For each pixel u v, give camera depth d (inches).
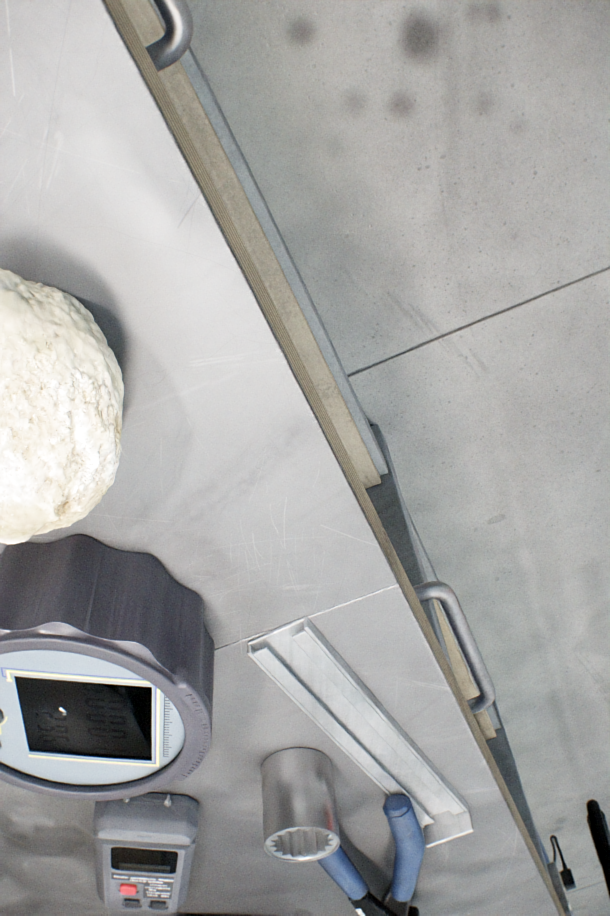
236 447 10.73
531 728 72.20
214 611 12.60
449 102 38.34
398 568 13.67
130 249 8.95
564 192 41.55
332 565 12.17
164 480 10.98
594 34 36.26
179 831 15.19
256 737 14.79
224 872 18.35
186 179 8.51
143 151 8.28
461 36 36.28
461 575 58.76
